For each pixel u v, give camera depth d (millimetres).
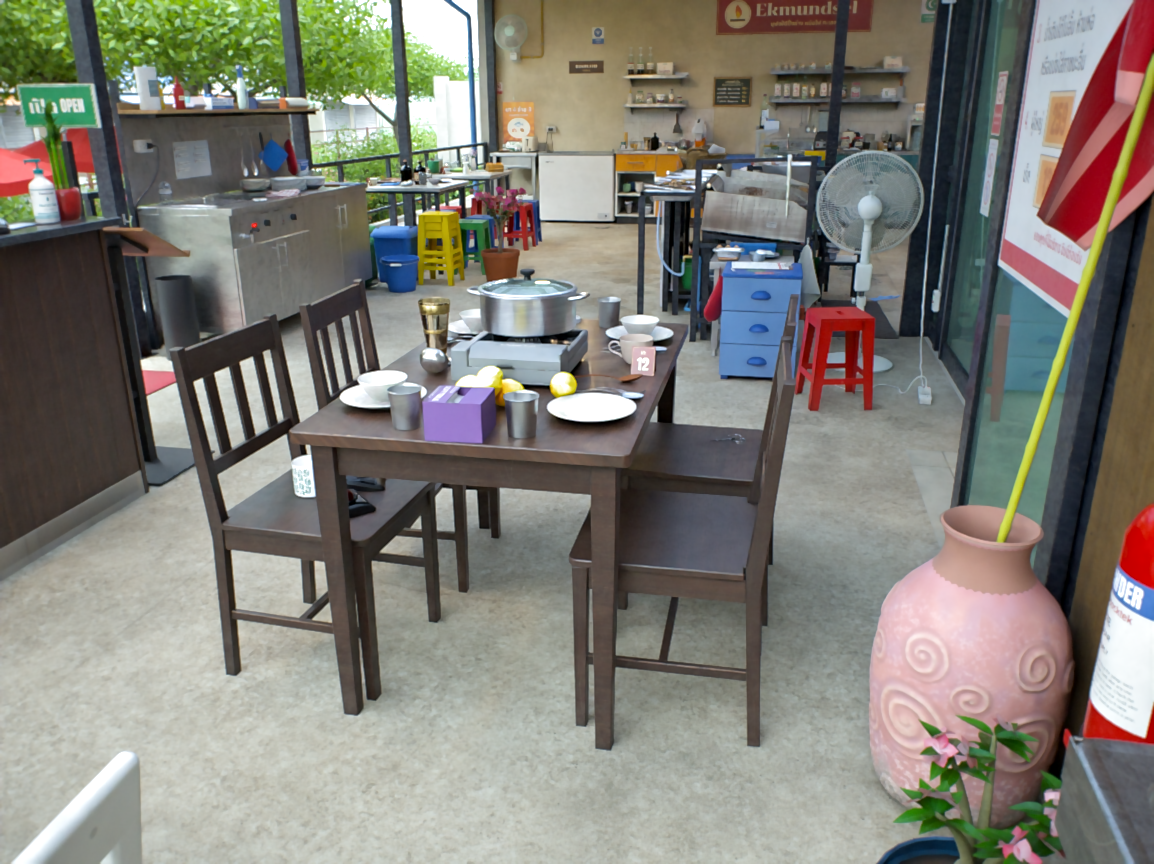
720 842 1867
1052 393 1716
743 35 11092
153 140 5548
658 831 1896
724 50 11191
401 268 7314
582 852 1844
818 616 2687
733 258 5265
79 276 3170
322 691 2359
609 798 1988
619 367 2453
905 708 1850
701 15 11118
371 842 1873
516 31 11346
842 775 2051
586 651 2145
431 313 2490
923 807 1416
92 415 3275
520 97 11890
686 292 7335
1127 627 1159
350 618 2176
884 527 3247
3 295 2863
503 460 1955
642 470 2566
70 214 3145
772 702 2302
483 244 8073
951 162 5524
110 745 2165
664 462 2620
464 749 2142
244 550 2281
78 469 3225
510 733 2196
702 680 2392
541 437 1940
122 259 3610
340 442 1969
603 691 2081
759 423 4314
